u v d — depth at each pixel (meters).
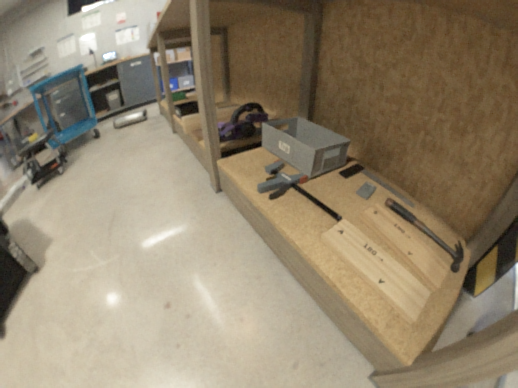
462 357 0.129
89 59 1.821
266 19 0.781
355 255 0.416
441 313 0.303
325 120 0.847
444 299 0.326
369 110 0.634
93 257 0.587
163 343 0.413
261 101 1.200
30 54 0.905
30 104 1.265
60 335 0.344
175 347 0.410
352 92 0.656
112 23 1.640
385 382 0.292
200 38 0.434
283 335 0.449
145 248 0.637
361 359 0.384
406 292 0.338
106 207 0.798
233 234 0.695
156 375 0.346
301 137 0.868
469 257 0.402
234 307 0.505
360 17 0.433
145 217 0.751
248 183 0.643
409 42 0.361
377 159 0.703
